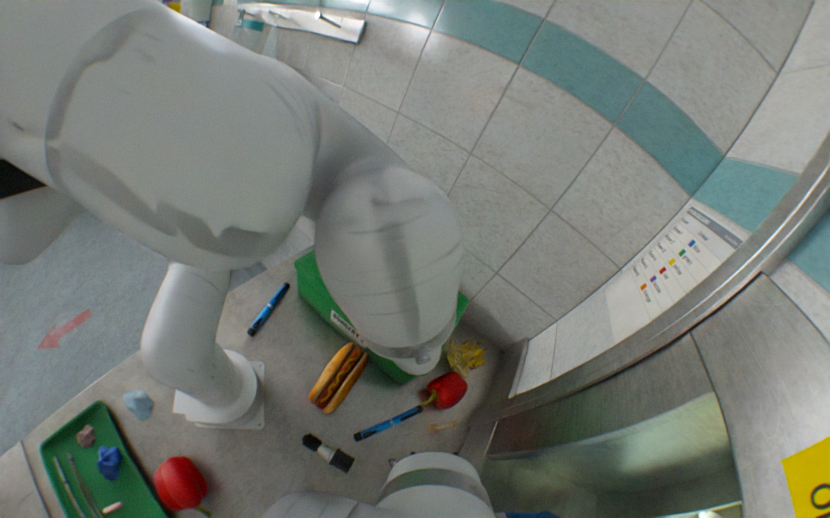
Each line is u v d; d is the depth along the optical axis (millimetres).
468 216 527
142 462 157
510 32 308
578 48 268
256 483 239
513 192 451
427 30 370
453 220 100
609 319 339
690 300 165
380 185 98
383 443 375
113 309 746
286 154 60
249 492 223
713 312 135
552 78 317
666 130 250
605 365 241
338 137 124
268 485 245
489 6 297
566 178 385
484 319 635
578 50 270
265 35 561
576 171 369
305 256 473
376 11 388
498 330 627
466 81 393
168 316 152
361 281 92
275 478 259
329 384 385
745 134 155
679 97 213
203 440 243
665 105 233
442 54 385
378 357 453
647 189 309
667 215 303
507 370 537
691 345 143
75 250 715
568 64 291
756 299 91
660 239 307
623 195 339
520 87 352
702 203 233
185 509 143
